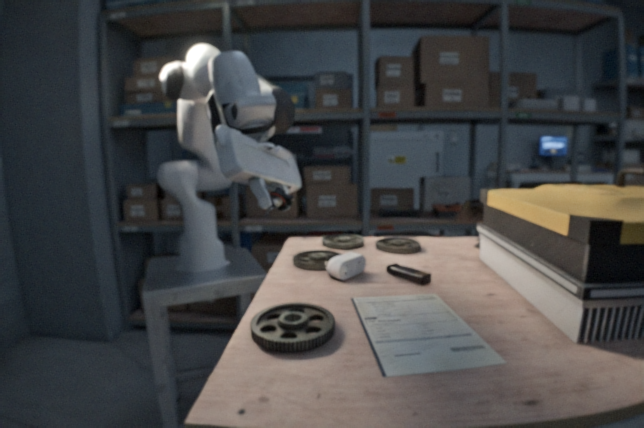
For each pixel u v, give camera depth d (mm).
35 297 1868
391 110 1762
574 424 275
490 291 577
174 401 1238
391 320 483
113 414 1316
